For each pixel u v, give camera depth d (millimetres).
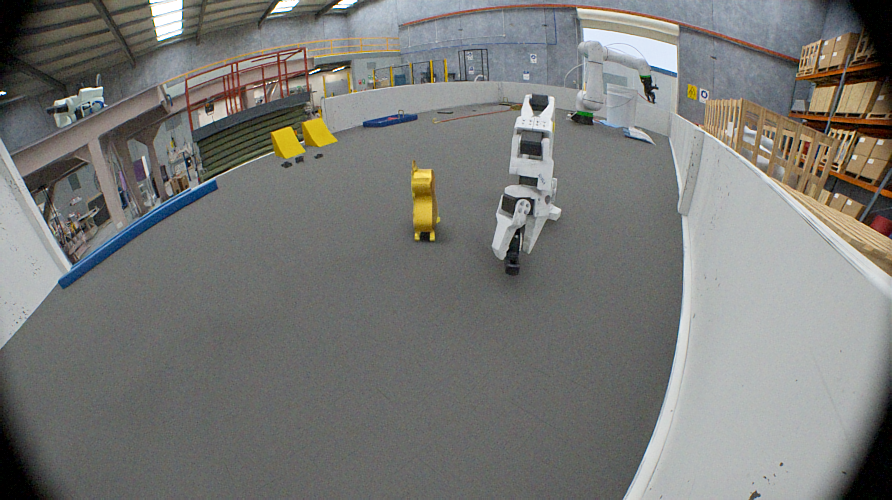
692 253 408
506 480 183
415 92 2140
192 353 287
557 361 293
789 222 80
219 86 4285
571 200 650
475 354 315
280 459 190
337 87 9122
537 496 162
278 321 362
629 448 178
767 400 55
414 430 236
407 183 781
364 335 345
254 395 253
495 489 176
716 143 319
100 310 312
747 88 4426
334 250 516
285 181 921
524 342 323
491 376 287
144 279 441
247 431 209
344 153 1164
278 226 619
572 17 8394
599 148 1131
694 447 105
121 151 2665
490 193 695
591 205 625
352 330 352
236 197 856
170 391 218
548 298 382
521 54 11053
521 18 9909
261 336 336
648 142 1406
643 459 161
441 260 474
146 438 140
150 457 122
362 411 254
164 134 6991
